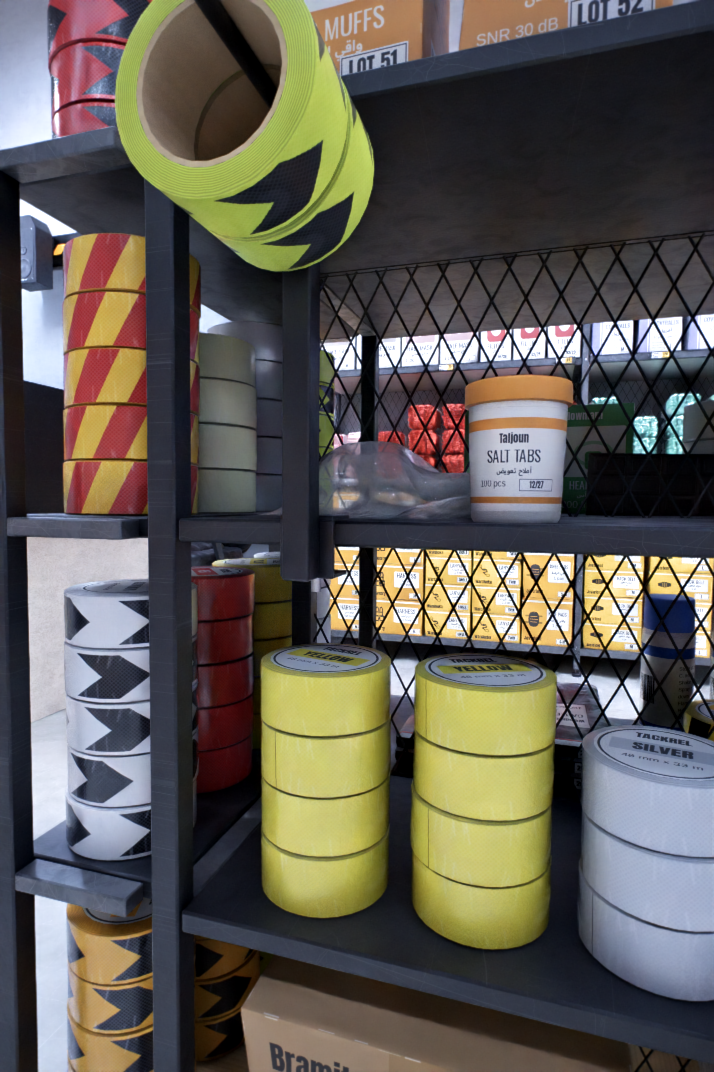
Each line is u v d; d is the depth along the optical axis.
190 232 0.613
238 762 0.700
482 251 0.653
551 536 0.384
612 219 0.578
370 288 0.769
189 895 0.498
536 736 0.440
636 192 0.527
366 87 0.405
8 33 3.789
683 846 0.394
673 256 0.662
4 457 0.513
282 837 0.483
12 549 0.523
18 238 0.521
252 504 0.703
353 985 0.525
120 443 0.528
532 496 0.413
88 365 0.526
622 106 0.414
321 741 0.466
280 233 0.341
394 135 0.448
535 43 0.373
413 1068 0.457
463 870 0.441
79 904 0.513
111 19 0.510
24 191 0.535
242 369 0.676
